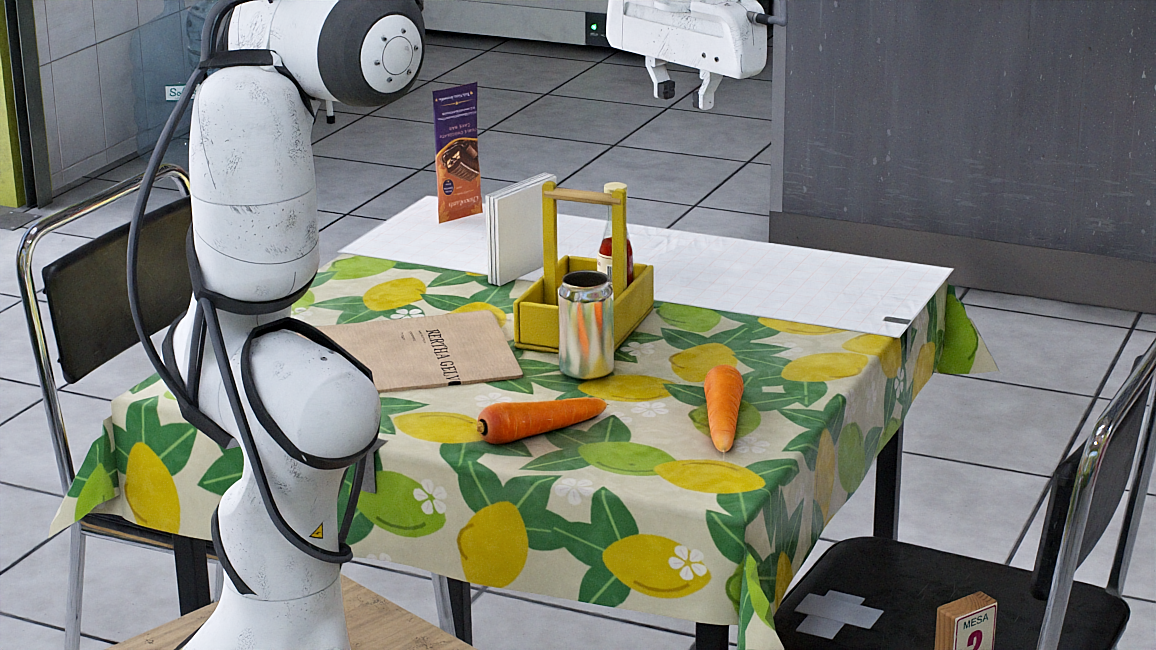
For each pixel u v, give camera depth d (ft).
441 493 7.588
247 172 5.864
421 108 20.535
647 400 8.051
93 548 12.173
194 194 5.976
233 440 6.276
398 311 8.935
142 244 9.736
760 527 7.246
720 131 19.701
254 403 6.031
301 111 5.960
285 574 6.342
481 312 8.871
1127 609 8.494
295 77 5.960
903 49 15.424
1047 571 7.371
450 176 9.869
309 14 5.867
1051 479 12.855
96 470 8.178
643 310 8.779
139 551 12.136
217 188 5.894
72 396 14.202
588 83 21.296
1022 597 8.520
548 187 8.536
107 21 18.695
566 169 18.683
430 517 7.643
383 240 9.752
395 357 8.436
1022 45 15.034
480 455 7.620
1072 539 7.197
